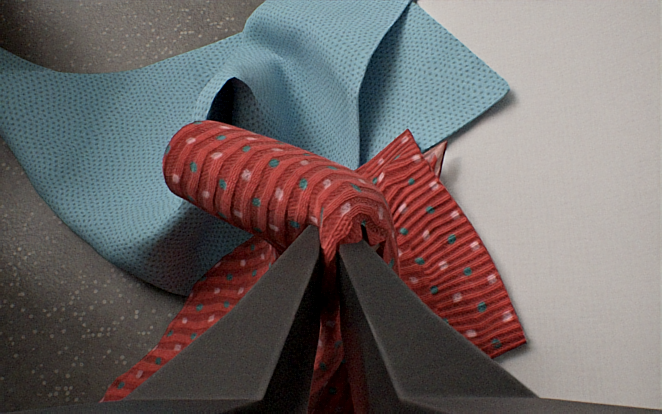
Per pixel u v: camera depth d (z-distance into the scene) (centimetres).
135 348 21.0
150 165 22.4
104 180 22.1
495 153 17.6
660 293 13.6
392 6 21.9
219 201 13.9
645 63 15.9
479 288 15.4
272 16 23.0
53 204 21.2
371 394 9.1
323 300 11.7
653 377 13.1
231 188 13.5
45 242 22.5
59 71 25.2
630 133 15.5
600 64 17.0
